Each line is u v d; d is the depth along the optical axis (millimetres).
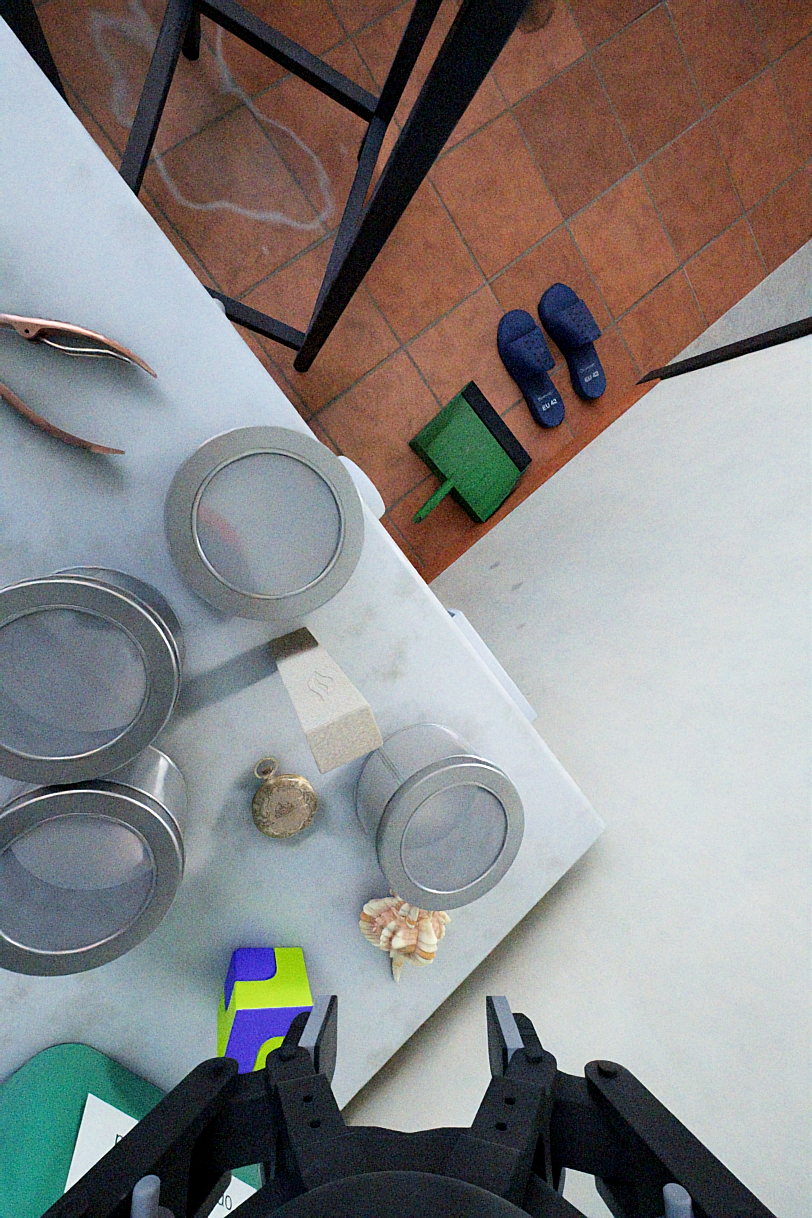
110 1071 269
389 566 291
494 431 1217
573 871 416
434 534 1213
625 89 1210
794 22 1335
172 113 933
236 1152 132
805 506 589
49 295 223
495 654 745
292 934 304
